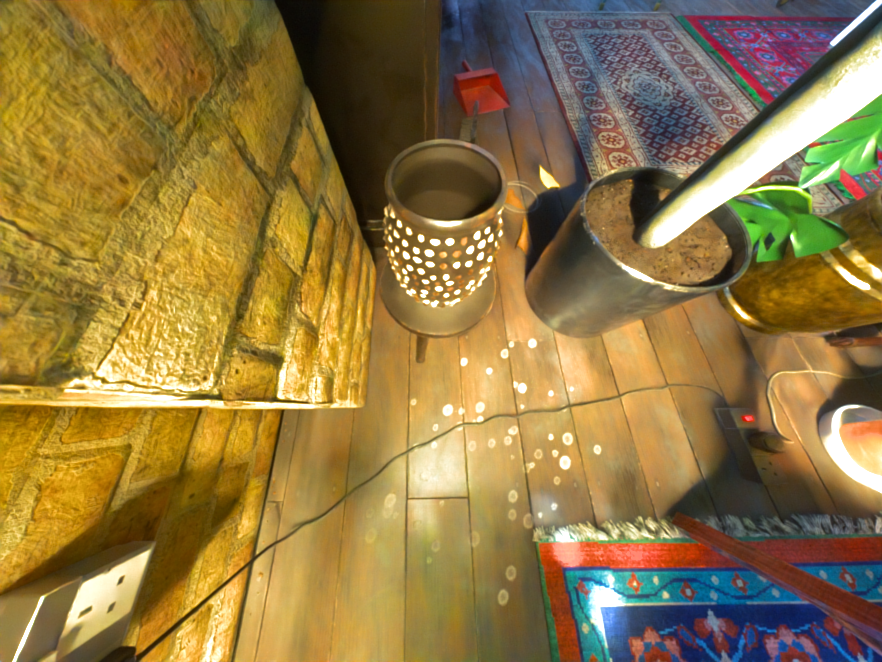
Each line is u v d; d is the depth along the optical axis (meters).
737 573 0.473
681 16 1.446
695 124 1.029
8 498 0.202
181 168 0.150
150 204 0.134
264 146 0.225
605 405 0.599
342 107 0.424
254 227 0.211
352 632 0.443
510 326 0.677
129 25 0.125
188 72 0.156
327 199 0.375
